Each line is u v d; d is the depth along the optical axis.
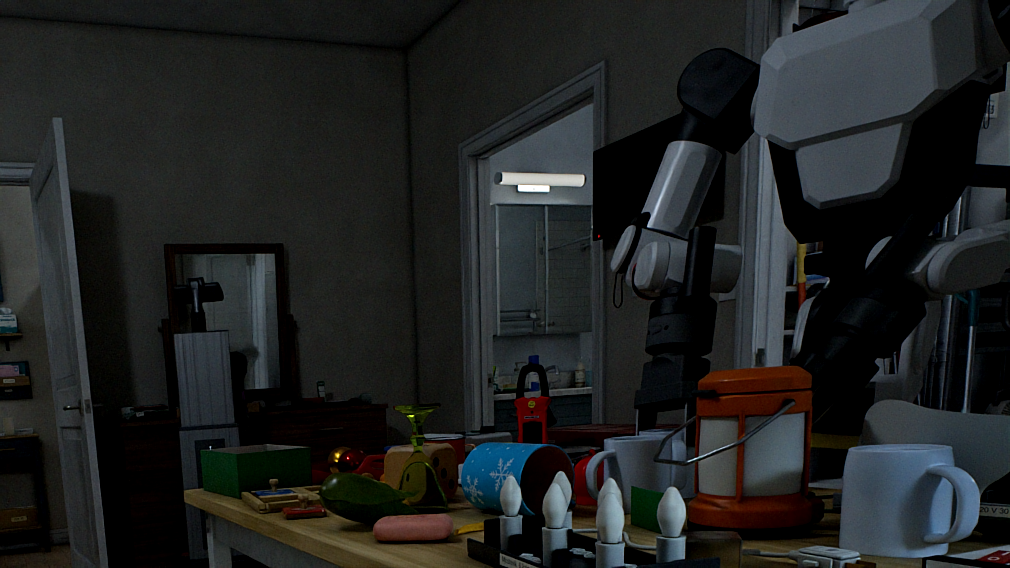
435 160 4.367
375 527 0.974
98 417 4.253
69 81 3.969
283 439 4.087
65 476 4.118
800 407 0.835
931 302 1.226
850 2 1.190
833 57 1.166
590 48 3.234
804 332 1.331
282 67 4.297
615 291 3.265
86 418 3.357
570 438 2.957
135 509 3.893
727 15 2.659
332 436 4.173
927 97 1.104
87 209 4.083
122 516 4.116
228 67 4.206
